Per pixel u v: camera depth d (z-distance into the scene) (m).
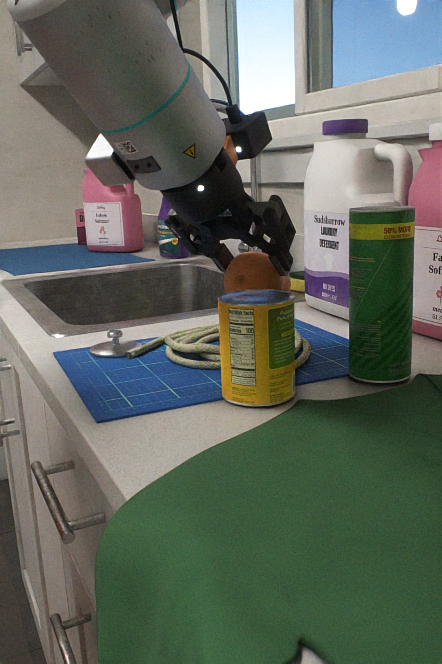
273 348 0.611
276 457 0.507
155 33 0.498
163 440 0.559
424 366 0.728
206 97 0.564
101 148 0.590
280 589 0.349
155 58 0.502
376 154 0.900
